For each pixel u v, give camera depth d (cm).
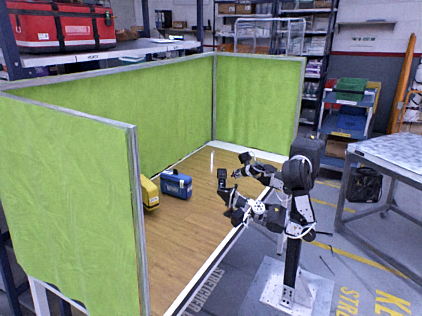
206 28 645.3
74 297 116.8
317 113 588.3
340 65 545.1
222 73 246.6
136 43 213.9
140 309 112.7
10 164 108.7
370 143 266.5
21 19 132.8
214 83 249.1
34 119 93.5
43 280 124.9
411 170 220.9
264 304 158.0
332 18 497.7
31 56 135.2
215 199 179.6
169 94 205.5
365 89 364.1
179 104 217.2
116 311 103.3
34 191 108.5
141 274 92.9
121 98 168.7
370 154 246.8
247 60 232.6
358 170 332.8
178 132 222.8
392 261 245.6
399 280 244.5
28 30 134.3
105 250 95.8
